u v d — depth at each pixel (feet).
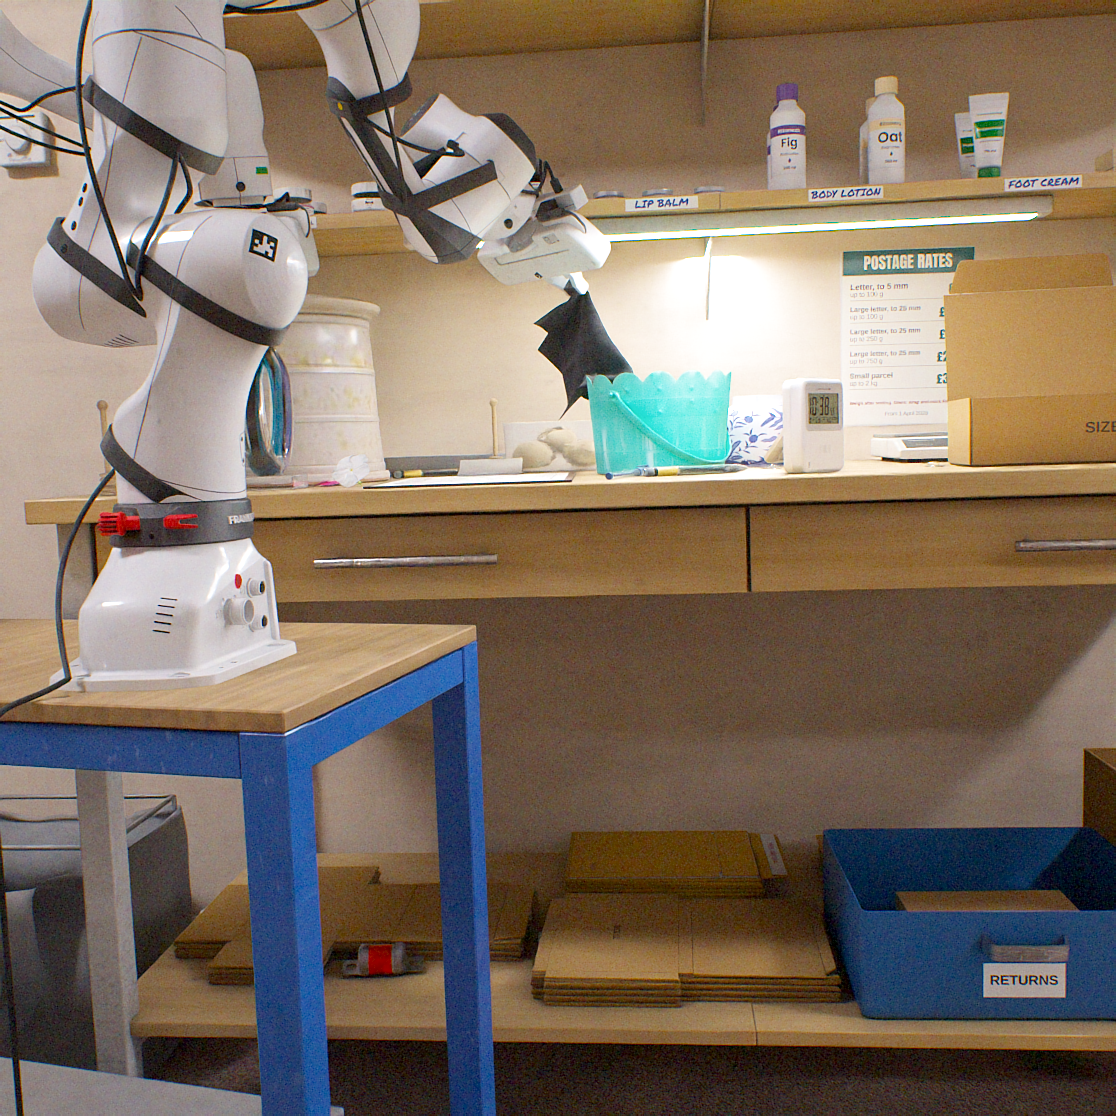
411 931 5.189
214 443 3.312
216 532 3.294
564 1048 5.917
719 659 6.343
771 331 6.144
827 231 6.051
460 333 6.297
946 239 6.016
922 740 6.284
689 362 6.200
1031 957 4.293
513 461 5.228
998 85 5.918
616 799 6.474
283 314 3.259
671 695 6.387
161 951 5.793
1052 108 5.905
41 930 5.555
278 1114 2.818
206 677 3.031
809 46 5.984
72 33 6.331
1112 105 5.878
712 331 6.172
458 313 6.288
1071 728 6.205
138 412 3.256
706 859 5.784
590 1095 5.483
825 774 6.352
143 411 3.251
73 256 3.272
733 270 6.131
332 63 4.017
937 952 4.395
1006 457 4.314
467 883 3.876
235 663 3.174
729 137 6.066
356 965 4.993
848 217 5.359
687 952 4.820
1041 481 3.972
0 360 6.553
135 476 3.274
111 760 2.861
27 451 6.591
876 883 5.344
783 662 6.312
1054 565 4.092
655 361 6.216
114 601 3.098
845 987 4.716
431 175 4.454
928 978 4.407
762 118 6.041
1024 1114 5.213
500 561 4.274
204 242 3.148
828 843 5.152
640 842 6.061
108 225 3.195
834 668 6.290
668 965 4.707
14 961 5.251
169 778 6.708
